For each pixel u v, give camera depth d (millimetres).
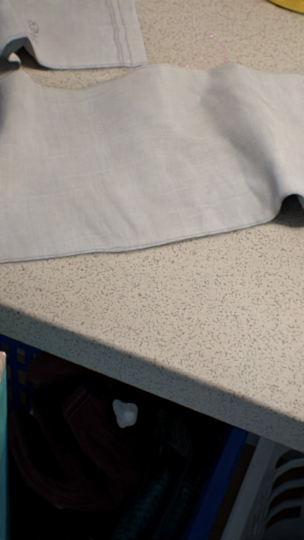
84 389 1379
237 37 891
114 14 889
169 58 871
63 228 766
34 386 1698
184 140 821
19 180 778
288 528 1575
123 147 804
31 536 1539
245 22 902
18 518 1393
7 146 773
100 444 1373
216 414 734
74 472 1334
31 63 854
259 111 816
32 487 1312
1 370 692
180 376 716
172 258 764
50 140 808
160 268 758
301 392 714
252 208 791
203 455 1441
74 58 858
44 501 1494
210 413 736
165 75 829
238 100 827
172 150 810
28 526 1468
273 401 709
